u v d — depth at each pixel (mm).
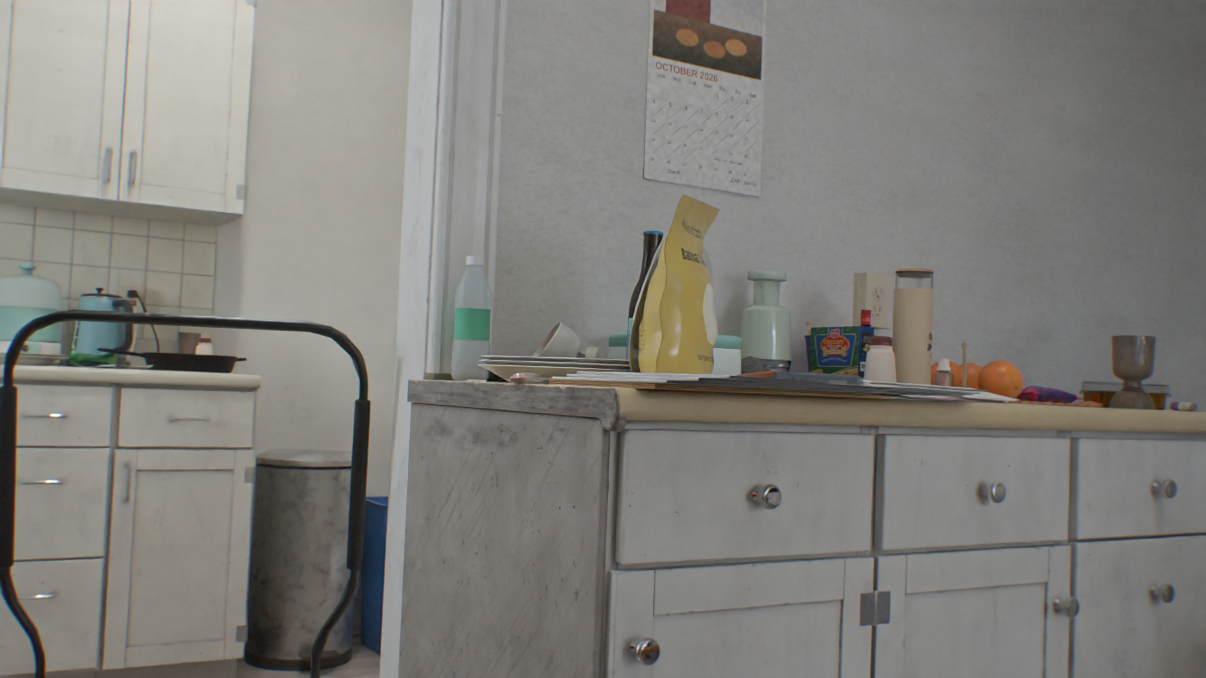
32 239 3539
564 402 1434
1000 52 2667
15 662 2949
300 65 3995
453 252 1902
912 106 2510
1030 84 2722
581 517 1399
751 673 1457
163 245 3743
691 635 1408
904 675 1602
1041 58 2745
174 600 3162
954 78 2582
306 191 4000
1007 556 1712
